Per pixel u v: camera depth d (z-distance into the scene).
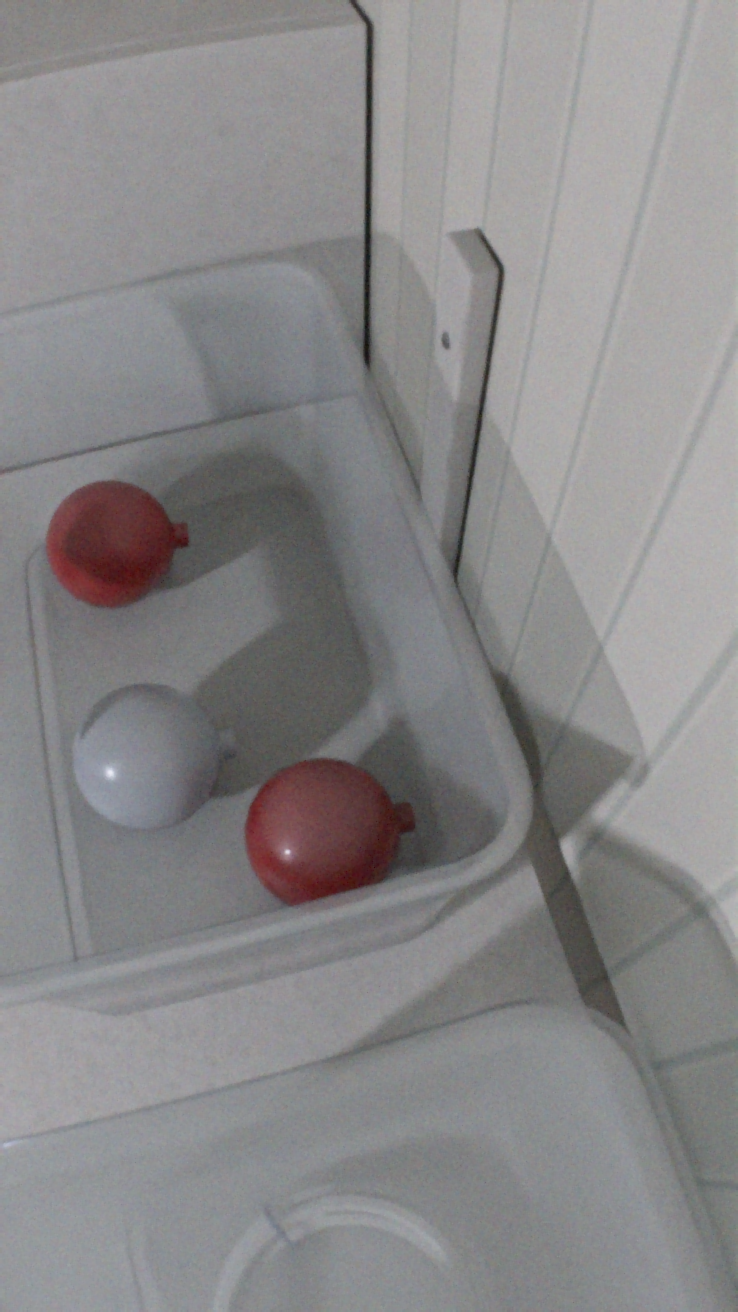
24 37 0.343
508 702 0.415
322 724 0.405
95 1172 0.314
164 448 0.483
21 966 0.352
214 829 0.381
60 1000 0.345
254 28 0.339
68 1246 0.300
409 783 0.392
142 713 0.338
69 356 0.453
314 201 0.414
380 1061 0.336
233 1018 0.344
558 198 0.237
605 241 0.219
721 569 0.209
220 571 0.444
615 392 0.238
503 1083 0.332
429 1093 0.330
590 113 0.206
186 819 0.383
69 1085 0.329
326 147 0.389
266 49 0.340
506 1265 0.299
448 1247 0.283
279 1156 0.319
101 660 0.420
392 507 0.464
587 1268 0.298
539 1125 0.324
